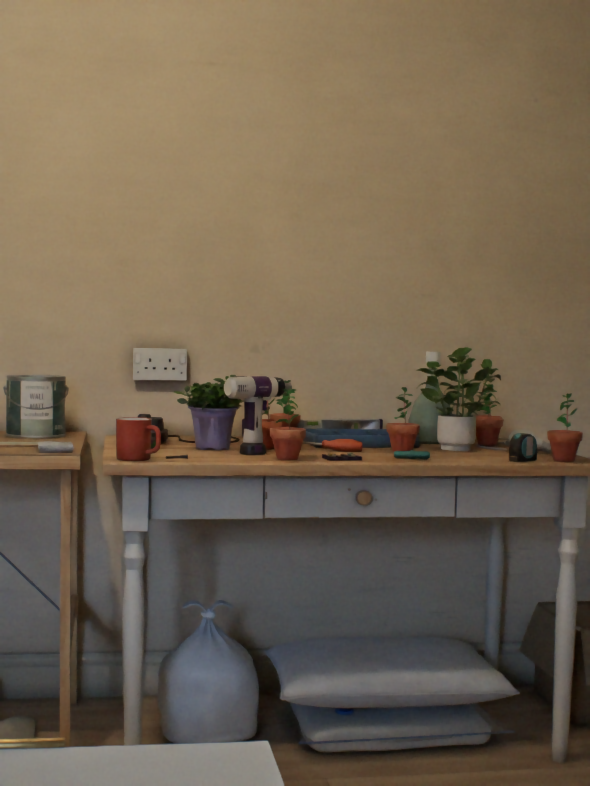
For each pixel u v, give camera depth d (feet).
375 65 10.412
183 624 10.455
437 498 8.638
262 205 10.329
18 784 2.613
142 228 10.172
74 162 10.041
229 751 2.859
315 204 10.405
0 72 9.891
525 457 8.724
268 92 10.273
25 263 10.029
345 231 10.465
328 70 10.347
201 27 10.142
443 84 10.524
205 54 10.163
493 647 10.565
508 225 10.708
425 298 10.624
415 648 9.474
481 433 9.844
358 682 8.976
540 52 10.653
